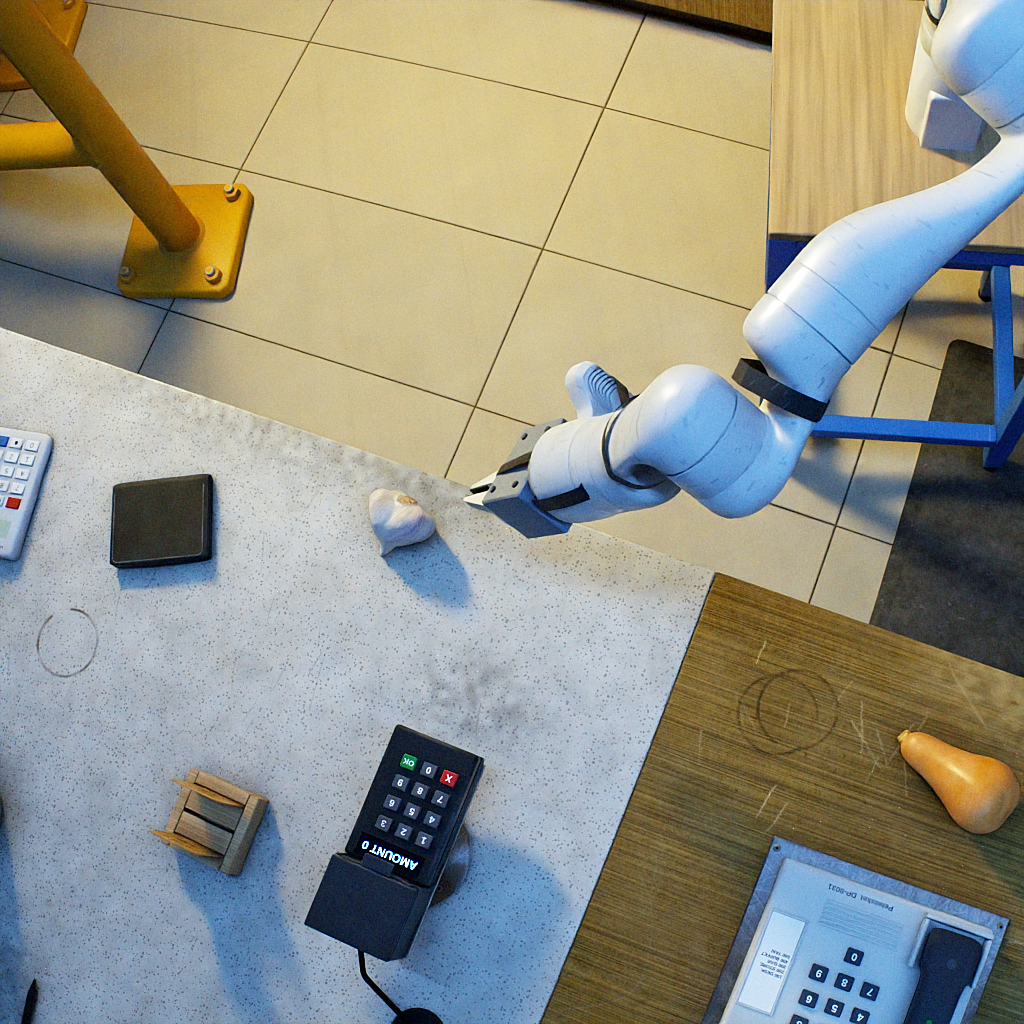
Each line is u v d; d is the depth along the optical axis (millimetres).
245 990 1162
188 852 1176
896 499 1952
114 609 1295
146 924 1196
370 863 1067
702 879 1122
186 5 2488
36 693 1284
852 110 1335
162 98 2424
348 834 1188
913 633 1885
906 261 726
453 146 2269
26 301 2342
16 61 1688
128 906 1204
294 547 1279
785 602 1179
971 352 1993
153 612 1286
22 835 1243
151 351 2258
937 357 2004
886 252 725
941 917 1033
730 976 1090
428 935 1149
